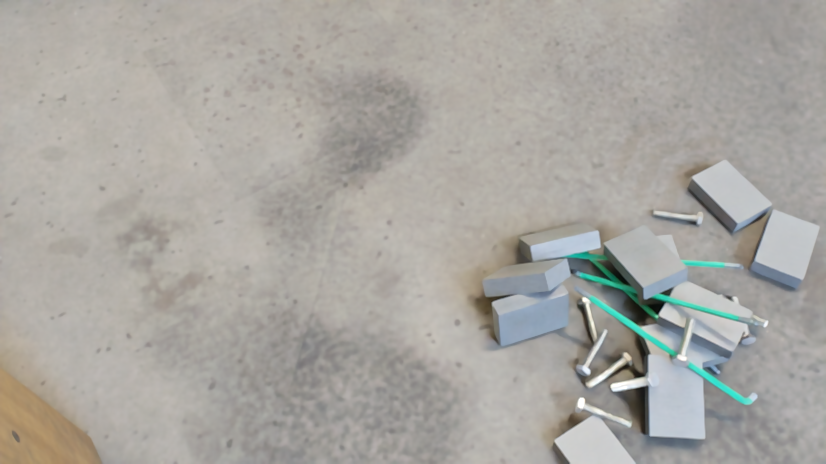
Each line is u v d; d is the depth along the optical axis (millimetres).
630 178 708
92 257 687
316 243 684
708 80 772
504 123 753
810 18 816
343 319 640
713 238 667
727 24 816
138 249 689
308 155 742
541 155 728
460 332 628
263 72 809
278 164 737
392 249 677
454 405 593
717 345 574
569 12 839
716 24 817
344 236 687
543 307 598
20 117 788
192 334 639
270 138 756
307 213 703
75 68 826
